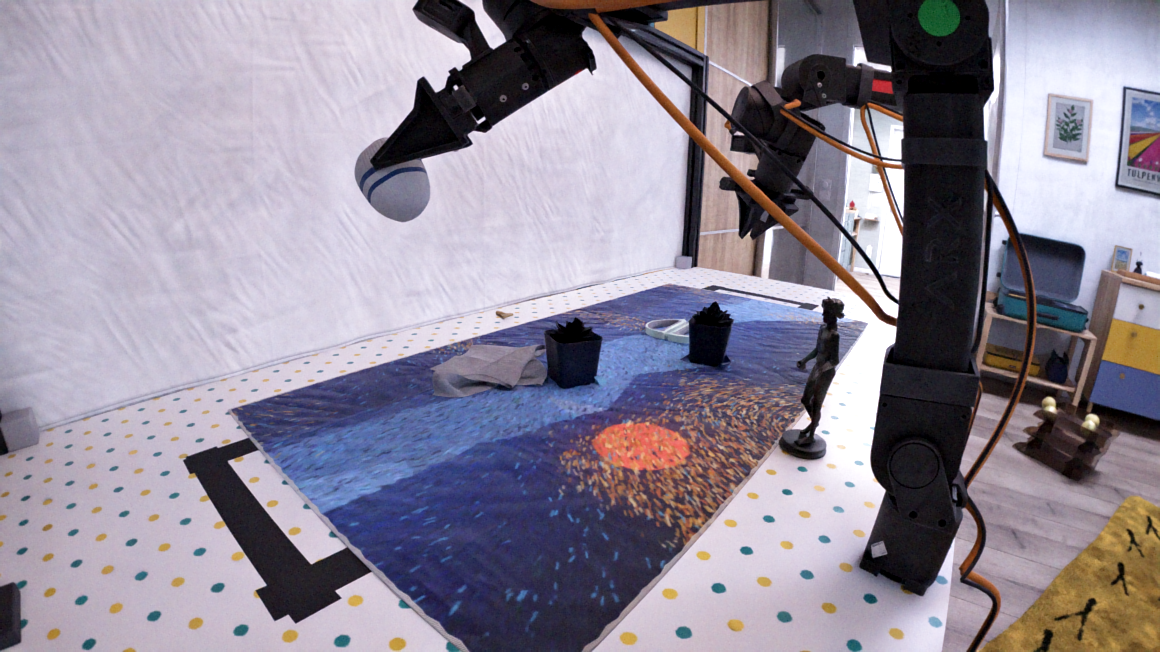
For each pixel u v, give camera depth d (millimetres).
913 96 241
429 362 719
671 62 1328
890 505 313
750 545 364
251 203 609
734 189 667
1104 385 2026
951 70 222
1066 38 2001
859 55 4461
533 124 991
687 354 754
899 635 266
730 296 1202
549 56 382
